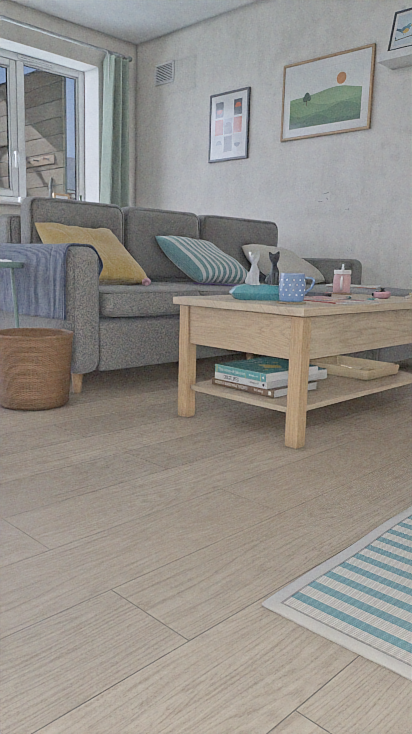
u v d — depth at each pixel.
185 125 4.915
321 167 4.062
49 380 2.189
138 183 5.398
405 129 3.629
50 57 4.787
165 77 5.018
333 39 3.903
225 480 1.545
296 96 4.126
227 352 3.050
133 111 5.310
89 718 0.732
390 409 2.370
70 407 2.255
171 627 0.919
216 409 2.289
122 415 2.161
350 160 3.906
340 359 2.682
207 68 4.685
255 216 4.502
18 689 0.778
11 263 2.395
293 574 1.086
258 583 1.052
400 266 3.740
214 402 2.402
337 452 1.804
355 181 3.896
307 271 3.757
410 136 3.611
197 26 4.713
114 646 0.870
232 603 0.988
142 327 2.627
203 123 4.774
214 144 4.695
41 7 4.503
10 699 0.760
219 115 4.628
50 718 0.730
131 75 5.242
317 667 0.837
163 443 1.843
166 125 5.070
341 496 1.460
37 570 1.074
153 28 4.847
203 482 1.527
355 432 2.027
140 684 0.793
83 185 5.287
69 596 0.995
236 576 1.073
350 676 0.820
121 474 1.567
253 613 0.961
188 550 1.165
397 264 3.753
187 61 4.826
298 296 1.886
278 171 4.313
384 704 0.770
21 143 4.826
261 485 1.518
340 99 3.895
